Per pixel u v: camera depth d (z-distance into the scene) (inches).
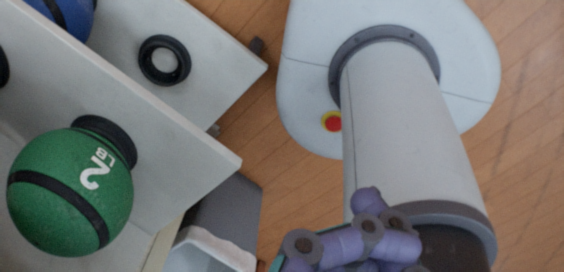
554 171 30.46
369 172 13.06
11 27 19.30
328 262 3.59
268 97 37.09
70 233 17.16
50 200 16.65
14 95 22.99
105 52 33.31
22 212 16.98
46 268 22.94
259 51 31.54
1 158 25.31
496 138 31.09
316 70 22.63
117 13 30.27
